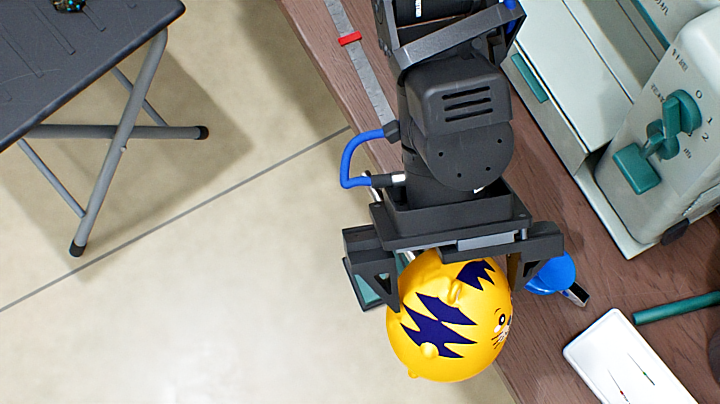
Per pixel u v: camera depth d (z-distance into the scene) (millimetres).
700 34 739
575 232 1008
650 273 999
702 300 981
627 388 963
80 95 1844
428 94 677
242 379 1709
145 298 1743
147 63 1444
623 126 898
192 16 1893
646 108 840
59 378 1701
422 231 777
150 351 1718
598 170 986
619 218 1001
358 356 1725
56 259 1758
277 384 1708
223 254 1768
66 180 1798
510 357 972
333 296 1753
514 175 1023
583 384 966
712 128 764
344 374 1716
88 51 1361
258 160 1818
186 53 1872
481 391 1714
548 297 989
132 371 1708
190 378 1707
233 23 1892
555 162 1028
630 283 995
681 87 776
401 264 1724
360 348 1729
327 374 1715
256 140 1829
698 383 970
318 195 1803
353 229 837
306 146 1828
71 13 1376
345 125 1841
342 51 1056
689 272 1000
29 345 1715
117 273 1754
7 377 1699
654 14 819
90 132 1513
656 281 997
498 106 687
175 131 1718
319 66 1054
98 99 1842
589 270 998
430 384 1715
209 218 1786
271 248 1774
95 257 1761
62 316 1730
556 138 1000
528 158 1029
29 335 1720
